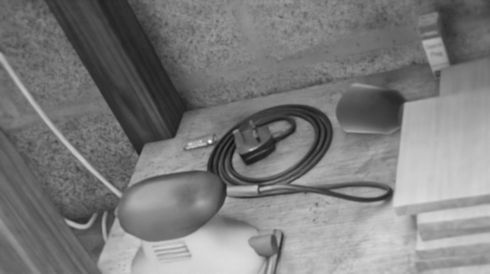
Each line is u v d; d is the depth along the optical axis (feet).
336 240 3.818
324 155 4.229
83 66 5.064
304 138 4.368
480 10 4.415
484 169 3.441
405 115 3.820
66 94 5.213
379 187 3.929
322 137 4.289
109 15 4.387
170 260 3.748
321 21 4.604
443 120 3.713
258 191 3.578
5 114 5.385
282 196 4.133
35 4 4.862
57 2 4.359
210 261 3.725
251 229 3.829
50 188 5.709
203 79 4.963
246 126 4.565
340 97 4.241
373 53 4.662
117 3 4.471
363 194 3.954
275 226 4.011
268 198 4.158
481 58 4.316
